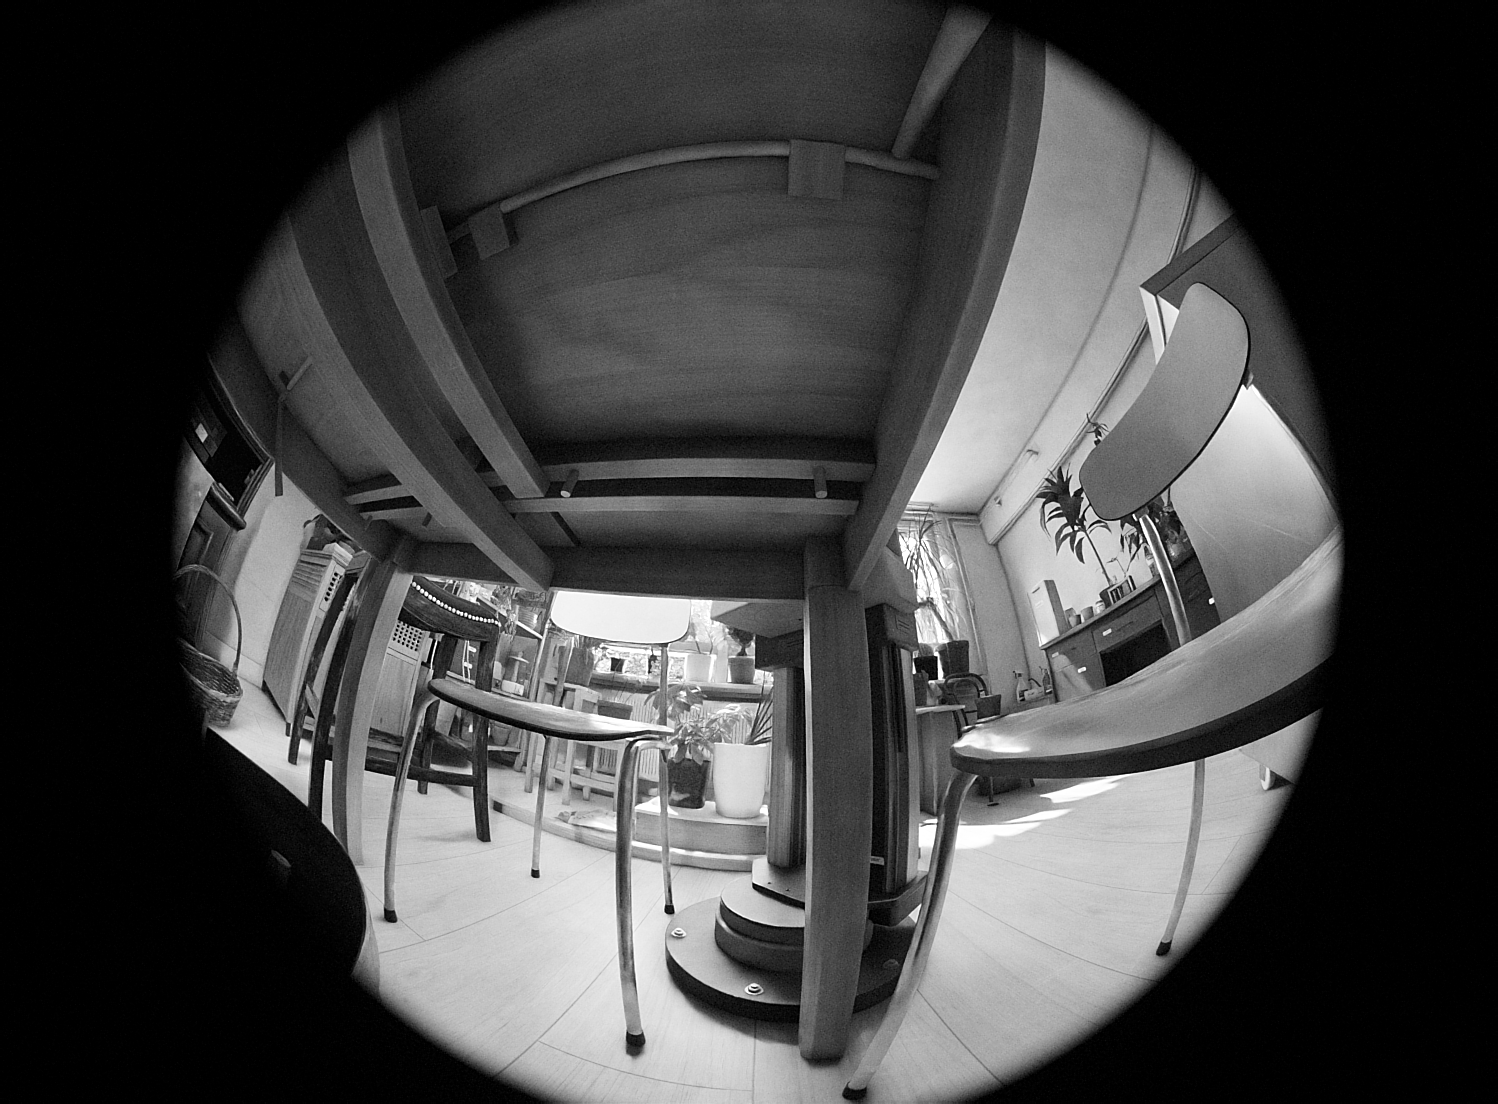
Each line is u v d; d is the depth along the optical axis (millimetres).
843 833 255
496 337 193
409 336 163
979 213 81
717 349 224
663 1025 132
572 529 436
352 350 102
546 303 178
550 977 166
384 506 346
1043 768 90
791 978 238
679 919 407
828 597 384
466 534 307
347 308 80
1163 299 168
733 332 212
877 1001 174
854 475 291
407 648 945
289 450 167
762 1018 162
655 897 541
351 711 271
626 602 845
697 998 203
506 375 226
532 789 1288
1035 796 1075
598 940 309
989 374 1787
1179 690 52
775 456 282
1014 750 123
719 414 277
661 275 173
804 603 434
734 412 275
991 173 60
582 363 228
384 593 392
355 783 222
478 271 140
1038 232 886
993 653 2342
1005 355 1635
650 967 266
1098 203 524
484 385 191
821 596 386
